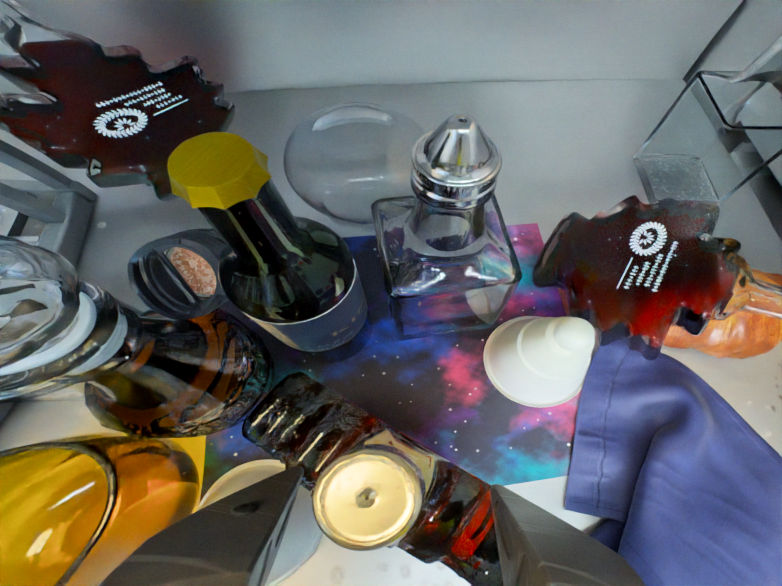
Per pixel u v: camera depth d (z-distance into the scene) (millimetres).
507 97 426
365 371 287
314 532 234
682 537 230
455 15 359
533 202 367
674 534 229
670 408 281
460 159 149
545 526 134
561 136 406
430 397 282
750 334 282
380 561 239
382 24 359
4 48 358
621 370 299
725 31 409
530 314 315
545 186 376
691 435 258
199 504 243
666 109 436
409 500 104
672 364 303
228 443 259
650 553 221
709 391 295
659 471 246
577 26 384
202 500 241
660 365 302
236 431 263
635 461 266
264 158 127
